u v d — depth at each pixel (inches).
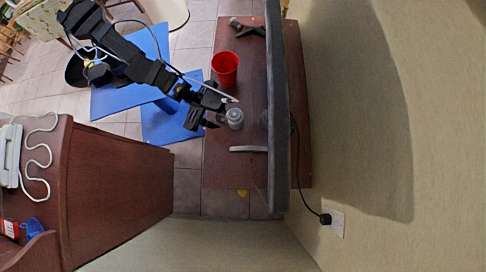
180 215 42.30
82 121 47.53
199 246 26.09
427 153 7.18
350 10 13.68
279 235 32.29
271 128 6.20
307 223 25.99
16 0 41.46
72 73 47.23
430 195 6.66
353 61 14.62
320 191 22.31
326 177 20.82
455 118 5.39
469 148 4.61
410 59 8.00
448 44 5.15
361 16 12.21
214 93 15.03
